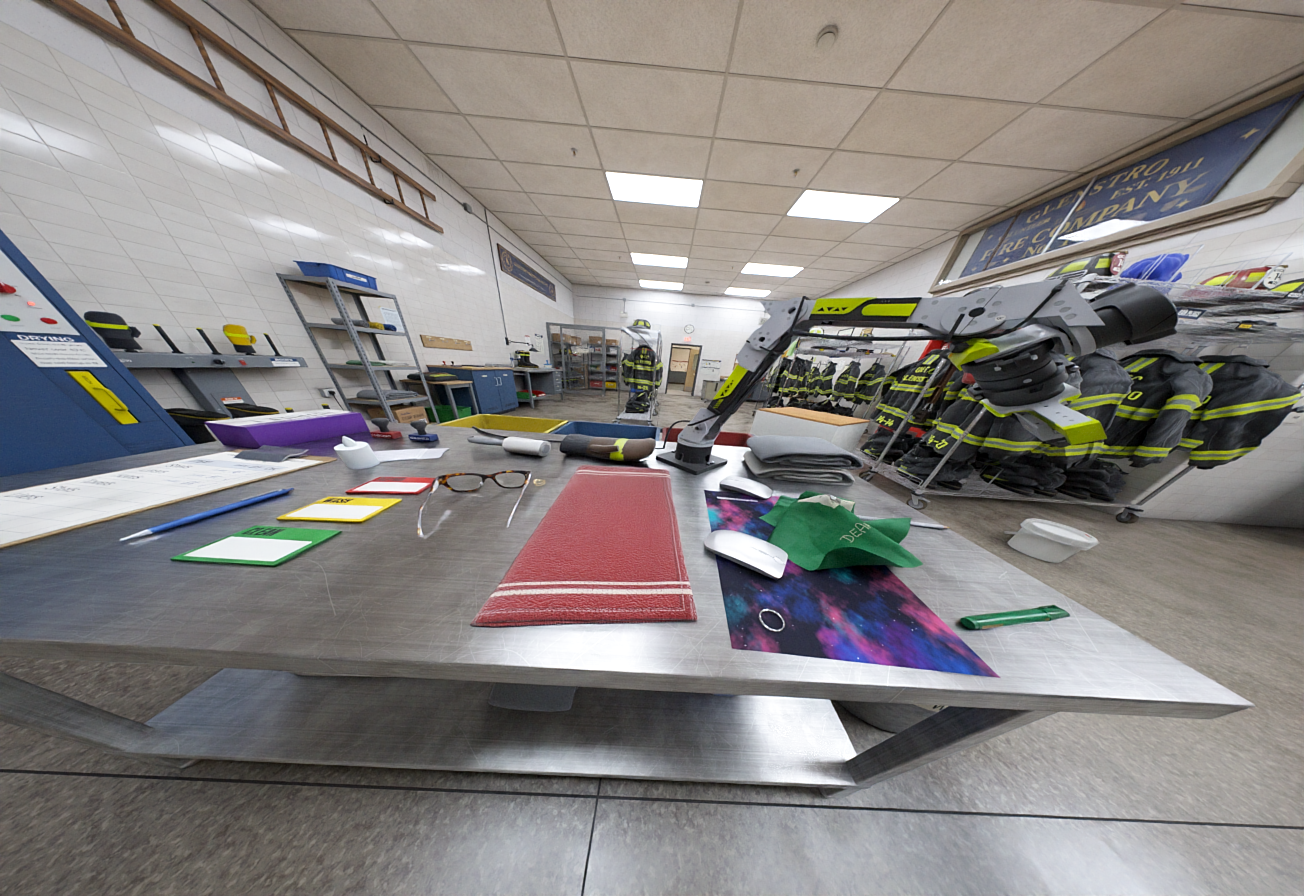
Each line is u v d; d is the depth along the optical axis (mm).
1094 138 2252
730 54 1852
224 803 551
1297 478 2039
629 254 5391
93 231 1383
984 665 238
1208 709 228
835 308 369
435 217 3271
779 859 536
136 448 1122
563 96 2243
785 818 586
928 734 419
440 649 218
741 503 498
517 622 241
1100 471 2062
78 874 469
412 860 505
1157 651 265
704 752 565
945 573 353
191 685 729
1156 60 1709
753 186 3151
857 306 353
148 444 1146
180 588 253
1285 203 1764
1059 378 284
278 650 209
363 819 544
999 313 275
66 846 493
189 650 208
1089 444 1633
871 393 4538
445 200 3378
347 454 495
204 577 266
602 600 264
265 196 1932
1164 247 2186
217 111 1698
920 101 2065
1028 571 1465
